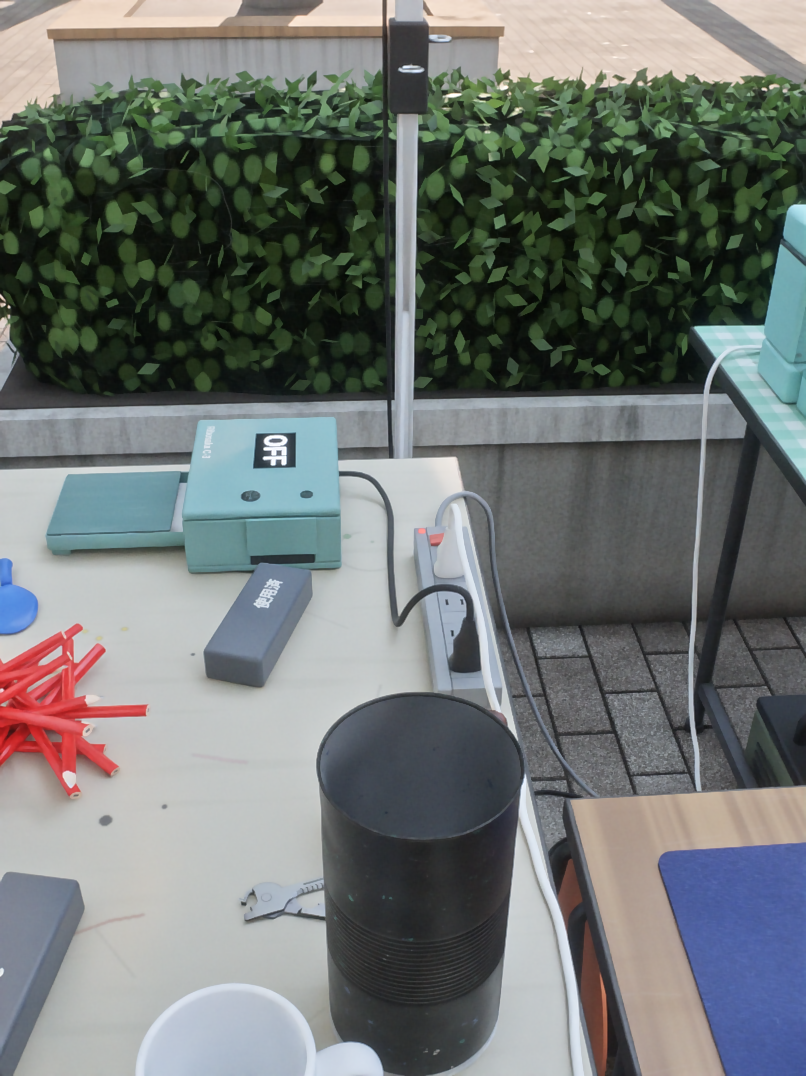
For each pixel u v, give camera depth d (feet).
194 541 3.274
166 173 5.473
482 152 5.519
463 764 1.985
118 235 5.605
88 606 3.205
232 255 5.699
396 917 1.763
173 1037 1.737
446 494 3.752
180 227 5.592
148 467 3.877
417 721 1.958
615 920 2.321
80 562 3.389
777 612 6.994
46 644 2.740
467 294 5.861
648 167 5.632
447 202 5.589
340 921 1.857
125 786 2.620
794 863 2.439
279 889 2.360
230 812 2.558
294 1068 1.778
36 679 2.659
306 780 2.647
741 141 5.569
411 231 4.496
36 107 5.655
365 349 6.012
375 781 2.012
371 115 5.716
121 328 5.849
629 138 5.640
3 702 2.649
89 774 2.650
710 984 2.182
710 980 2.189
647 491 6.424
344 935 1.869
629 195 5.690
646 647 6.753
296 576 3.172
